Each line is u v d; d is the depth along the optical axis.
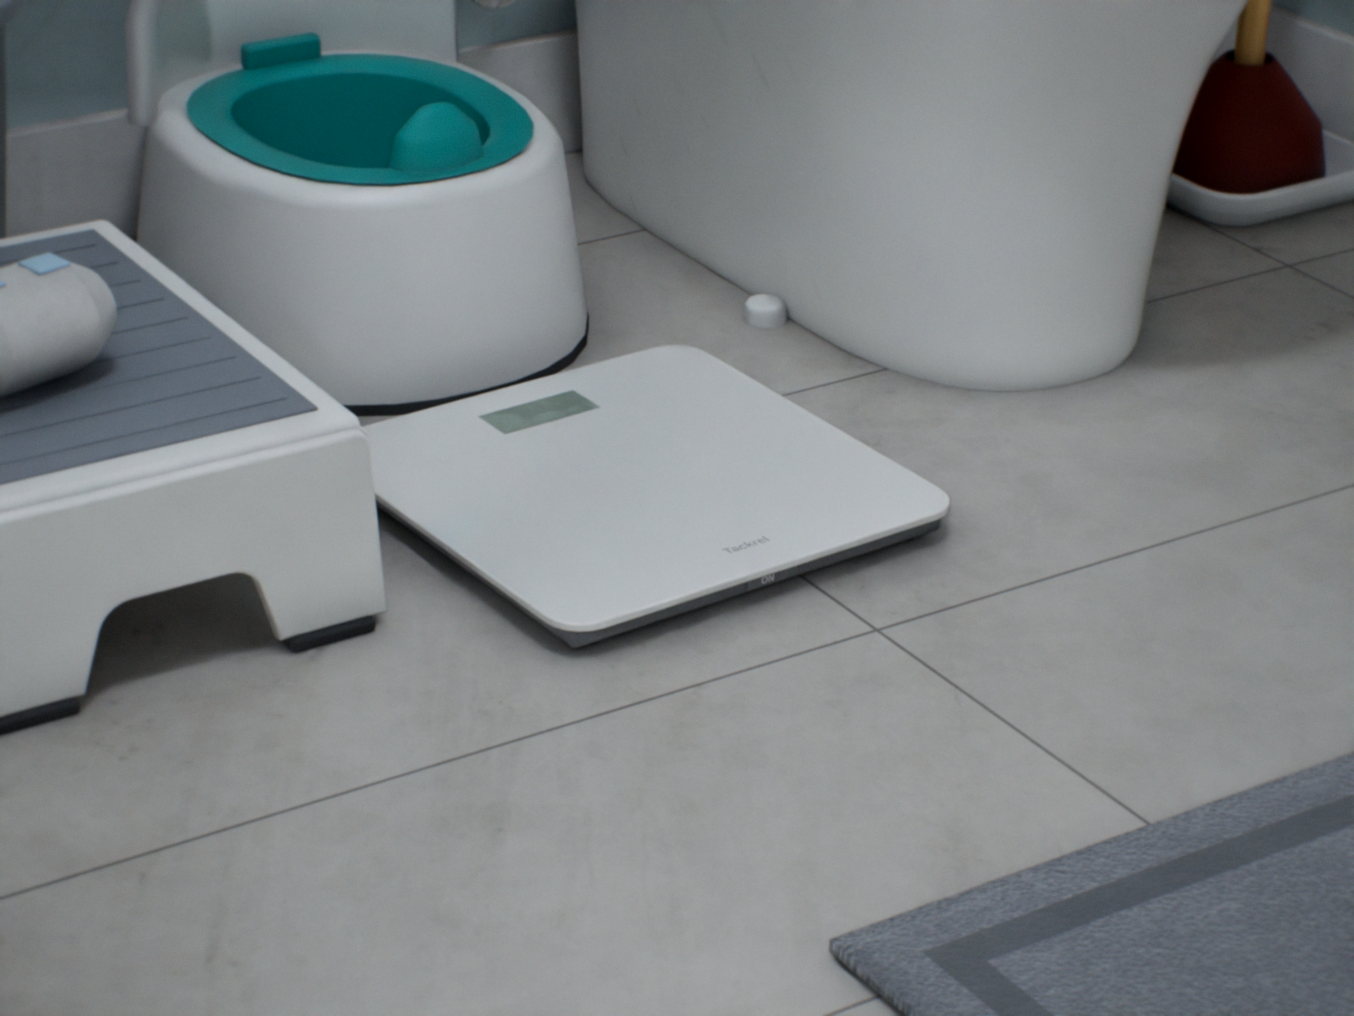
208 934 1.629
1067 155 2.132
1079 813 1.751
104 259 2.043
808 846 1.714
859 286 2.247
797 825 1.732
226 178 2.158
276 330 2.161
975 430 2.175
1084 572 1.998
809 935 1.641
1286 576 2.000
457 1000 1.584
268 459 1.822
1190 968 1.608
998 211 2.157
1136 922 1.639
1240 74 2.530
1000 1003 1.574
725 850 1.709
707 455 2.074
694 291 2.374
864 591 1.969
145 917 1.641
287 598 1.868
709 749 1.799
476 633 1.910
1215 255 2.461
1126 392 2.236
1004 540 2.033
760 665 1.884
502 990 1.592
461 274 2.160
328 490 1.853
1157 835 1.712
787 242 2.303
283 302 2.153
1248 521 2.066
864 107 2.170
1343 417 2.209
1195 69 2.141
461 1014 1.574
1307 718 1.847
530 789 1.757
